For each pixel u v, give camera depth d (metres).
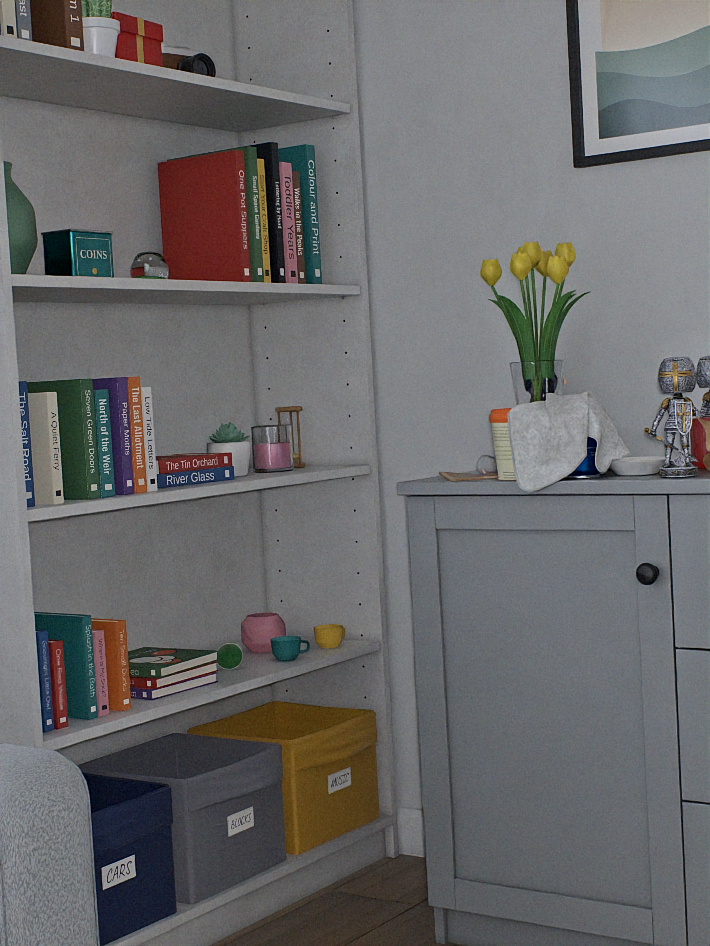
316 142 3.155
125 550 2.973
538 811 2.546
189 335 3.130
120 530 2.962
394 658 3.201
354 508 3.175
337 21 3.102
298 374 3.228
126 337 2.981
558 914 2.531
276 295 2.990
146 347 3.027
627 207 2.827
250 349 3.289
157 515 3.048
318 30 3.129
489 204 2.988
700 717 2.362
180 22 3.118
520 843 2.570
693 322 2.773
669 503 2.362
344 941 2.729
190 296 2.870
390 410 3.157
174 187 2.963
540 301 2.943
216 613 3.190
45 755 1.659
